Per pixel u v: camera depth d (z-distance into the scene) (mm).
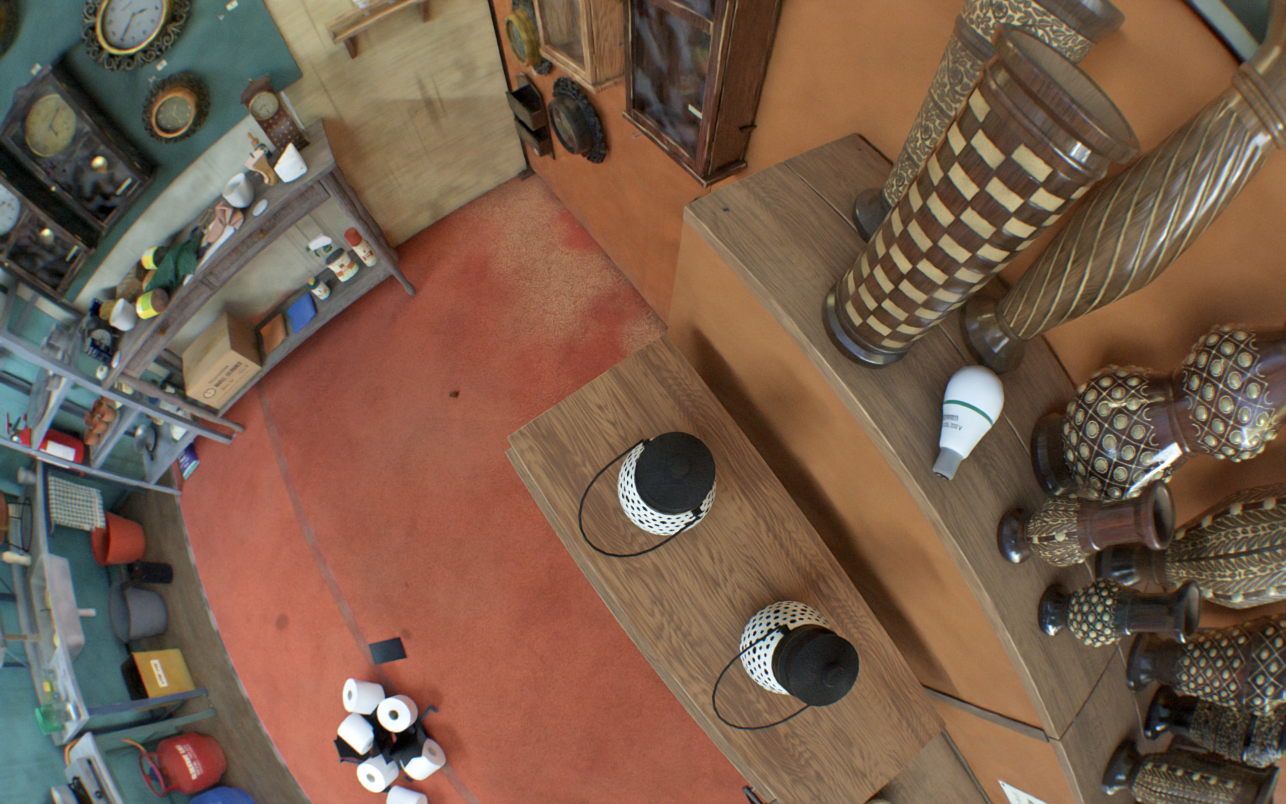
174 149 682
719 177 723
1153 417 212
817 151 471
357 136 1190
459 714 1251
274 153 972
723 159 700
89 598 913
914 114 405
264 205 893
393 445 1510
